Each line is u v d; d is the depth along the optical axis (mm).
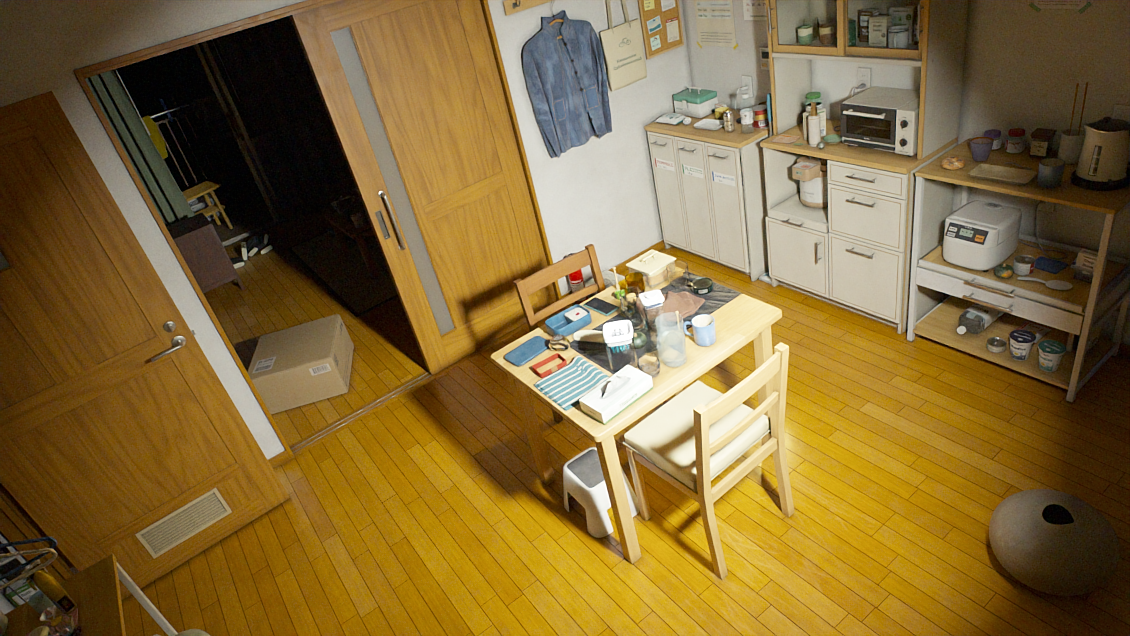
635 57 3907
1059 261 2811
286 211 6826
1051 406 2775
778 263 3811
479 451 3308
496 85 3572
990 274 2852
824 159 3483
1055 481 2478
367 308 4820
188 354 2815
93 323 2575
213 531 3117
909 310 3217
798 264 3688
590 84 3816
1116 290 2658
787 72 3433
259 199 7612
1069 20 2523
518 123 3701
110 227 2509
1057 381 2782
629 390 2264
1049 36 2602
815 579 2367
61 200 2396
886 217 3098
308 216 6781
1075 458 2540
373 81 3208
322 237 6193
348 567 2866
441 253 3716
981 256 2832
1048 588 2035
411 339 4337
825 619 2239
